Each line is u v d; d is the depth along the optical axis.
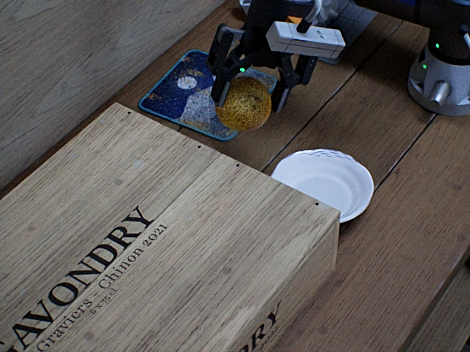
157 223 1.105
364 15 1.570
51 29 1.251
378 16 1.572
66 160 1.182
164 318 1.009
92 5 1.304
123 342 0.988
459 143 1.354
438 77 1.371
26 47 1.223
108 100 1.433
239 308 1.017
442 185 1.296
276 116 1.401
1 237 1.094
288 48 1.062
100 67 1.381
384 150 1.346
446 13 1.303
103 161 1.180
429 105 1.399
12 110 1.252
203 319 1.007
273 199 1.129
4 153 1.275
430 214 1.259
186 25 1.536
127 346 0.985
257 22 1.110
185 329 0.999
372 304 1.156
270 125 1.387
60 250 1.078
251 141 1.364
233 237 1.088
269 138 1.368
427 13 1.319
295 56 1.501
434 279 1.182
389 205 1.271
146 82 1.461
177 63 1.487
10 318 1.012
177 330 0.998
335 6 1.547
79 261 1.067
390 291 1.170
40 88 1.283
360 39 1.529
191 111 1.407
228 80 1.148
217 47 1.124
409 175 1.310
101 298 1.029
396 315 1.144
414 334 1.155
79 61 1.332
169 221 1.107
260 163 1.332
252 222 1.104
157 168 1.169
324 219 1.105
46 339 0.993
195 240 1.086
